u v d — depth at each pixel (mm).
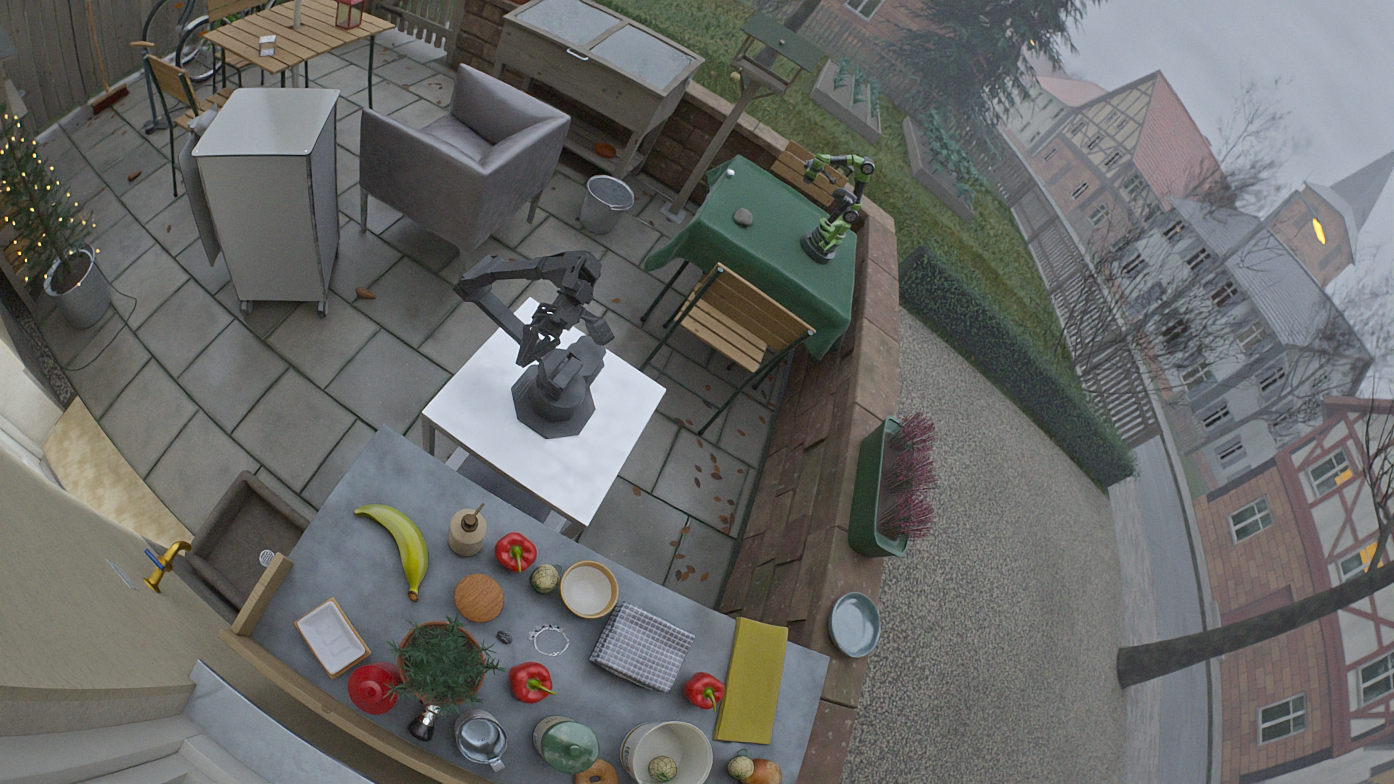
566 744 660
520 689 728
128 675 267
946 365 3932
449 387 1092
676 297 2796
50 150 1081
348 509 804
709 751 768
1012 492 3483
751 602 1743
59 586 252
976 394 3962
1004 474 3550
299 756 454
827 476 1821
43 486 386
